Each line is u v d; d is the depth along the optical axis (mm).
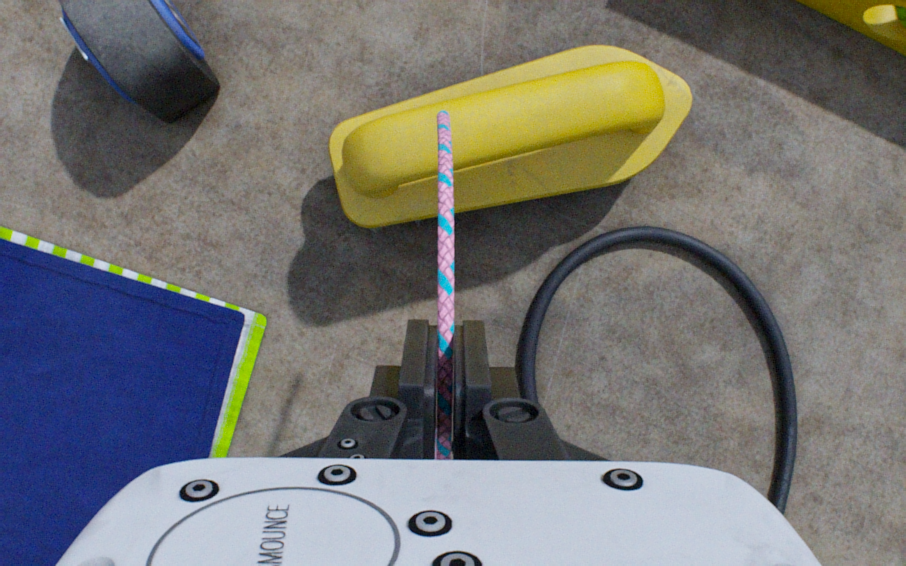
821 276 368
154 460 349
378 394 159
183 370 349
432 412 149
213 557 83
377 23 354
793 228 367
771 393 368
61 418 346
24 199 346
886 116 369
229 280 352
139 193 349
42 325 345
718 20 364
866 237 370
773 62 365
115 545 86
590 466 110
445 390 179
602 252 362
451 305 177
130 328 347
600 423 363
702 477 107
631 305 363
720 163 365
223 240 352
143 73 295
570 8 359
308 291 354
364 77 354
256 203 352
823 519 371
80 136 347
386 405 145
